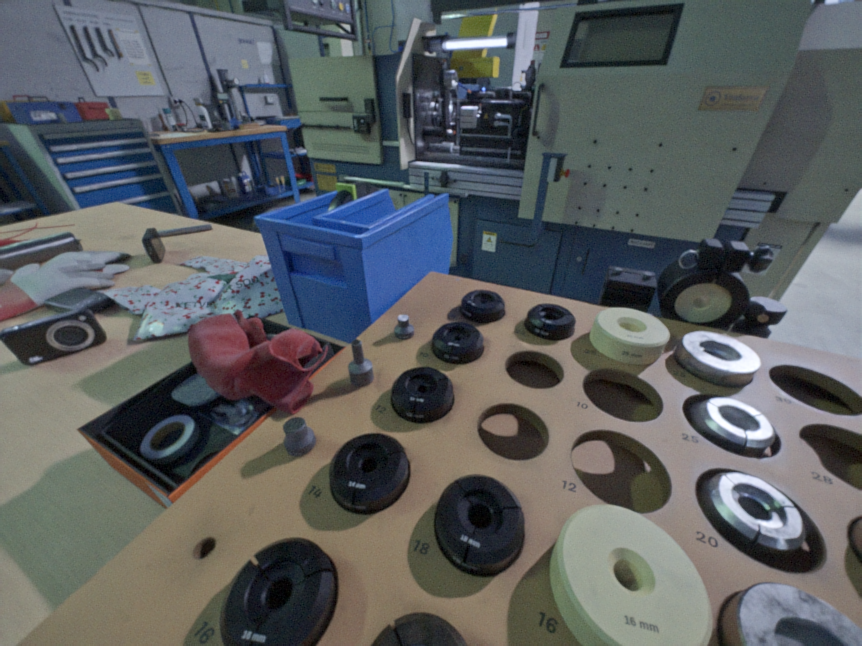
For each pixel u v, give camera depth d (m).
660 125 1.421
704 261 0.487
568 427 0.351
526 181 1.769
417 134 2.070
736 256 0.468
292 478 0.305
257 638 0.199
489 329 0.495
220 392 0.355
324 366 0.432
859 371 0.419
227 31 3.811
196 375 0.433
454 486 0.276
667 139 1.433
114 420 0.374
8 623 0.276
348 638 0.216
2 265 0.793
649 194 1.559
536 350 0.455
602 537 0.235
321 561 0.233
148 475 0.379
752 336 0.479
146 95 3.322
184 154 3.750
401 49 2.793
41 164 2.482
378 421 0.358
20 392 0.488
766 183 1.451
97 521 0.341
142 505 0.354
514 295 0.577
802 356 0.443
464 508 0.267
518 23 2.476
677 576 0.216
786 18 1.214
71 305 0.639
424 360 0.439
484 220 2.125
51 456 0.402
